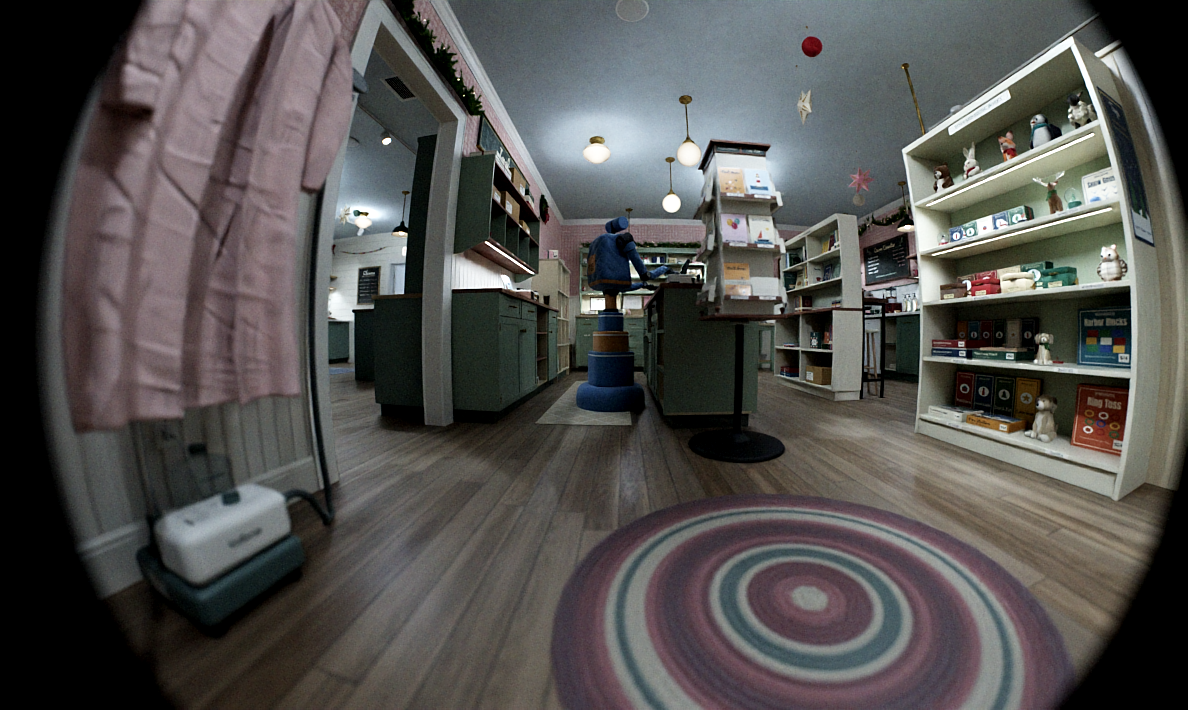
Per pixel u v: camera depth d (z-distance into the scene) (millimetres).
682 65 2248
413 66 1467
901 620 469
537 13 1729
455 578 692
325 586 560
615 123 3105
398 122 2746
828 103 2466
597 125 3139
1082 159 720
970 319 1554
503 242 2541
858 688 352
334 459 1107
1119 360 628
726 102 2677
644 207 5483
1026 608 357
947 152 1515
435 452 1572
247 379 544
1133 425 493
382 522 886
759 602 615
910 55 1669
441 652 467
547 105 2778
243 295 529
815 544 804
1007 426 1093
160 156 300
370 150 3149
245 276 532
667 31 1906
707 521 1000
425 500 1072
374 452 1476
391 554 740
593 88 2560
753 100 2602
